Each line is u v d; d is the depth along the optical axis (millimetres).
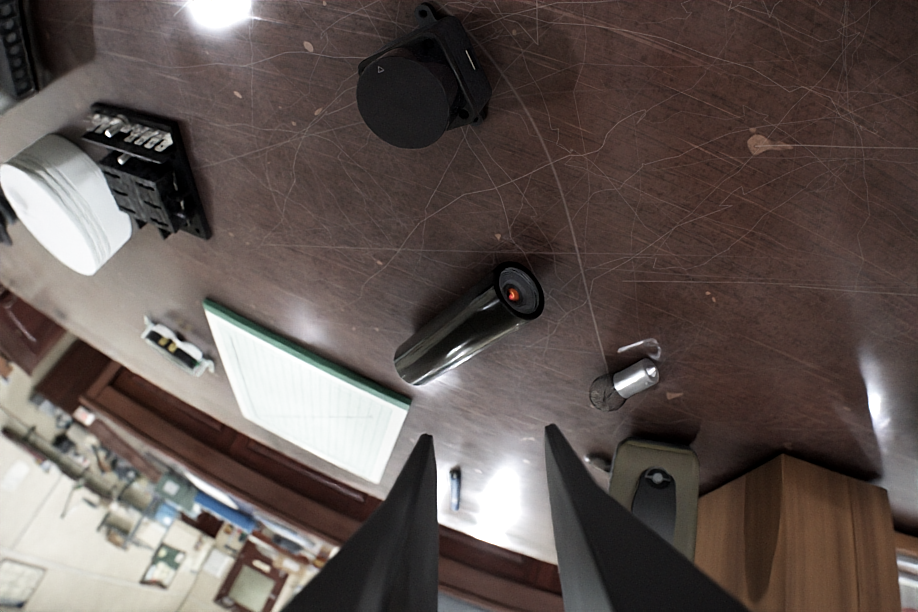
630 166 176
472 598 1420
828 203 152
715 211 175
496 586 1464
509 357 296
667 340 237
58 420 3450
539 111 173
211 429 1658
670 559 64
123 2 190
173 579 6652
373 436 466
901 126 121
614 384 256
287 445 647
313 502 1550
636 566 64
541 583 1505
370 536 78
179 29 194
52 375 3315
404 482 95
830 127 133
